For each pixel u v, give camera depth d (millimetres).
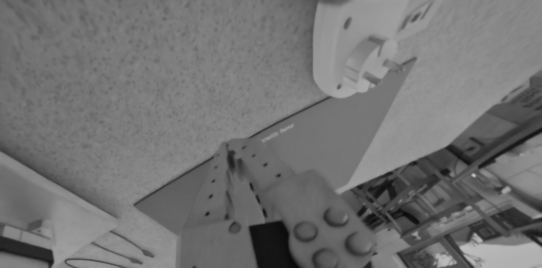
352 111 193
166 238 331
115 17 82
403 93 187
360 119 208
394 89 177
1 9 69
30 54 81
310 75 146
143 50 100
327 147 241
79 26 80
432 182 1291
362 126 220
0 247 115
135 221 257
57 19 75
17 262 130
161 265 438
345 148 254
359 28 98
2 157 114
